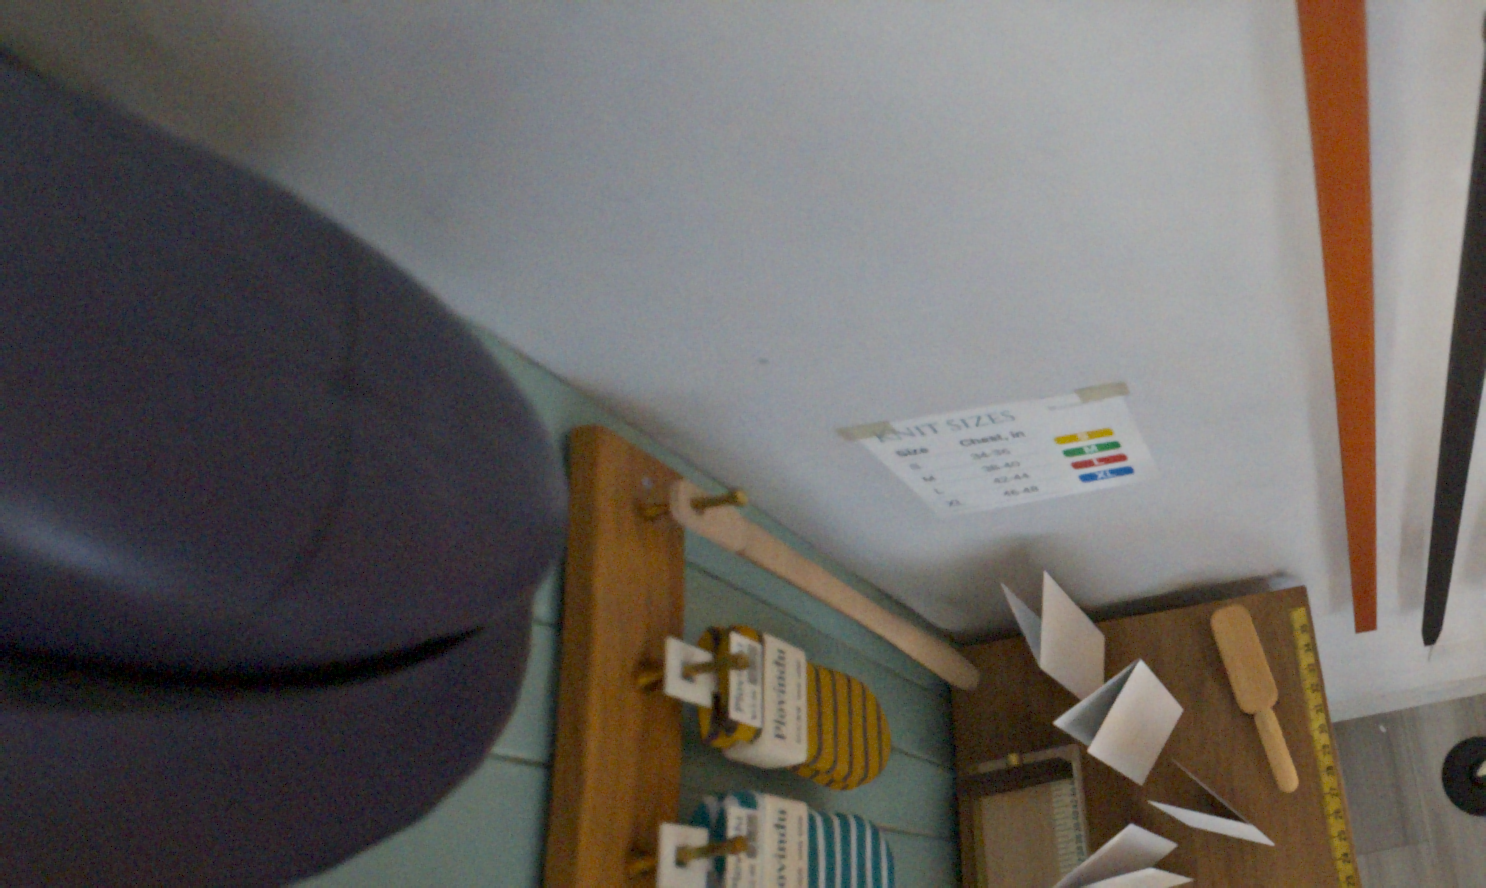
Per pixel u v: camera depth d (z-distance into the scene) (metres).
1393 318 0.708
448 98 0.447
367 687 0.372
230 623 0.295
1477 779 1.871
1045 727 1.063
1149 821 1.032
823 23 0.434
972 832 1.028
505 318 0.564
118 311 0.276
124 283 0.278
